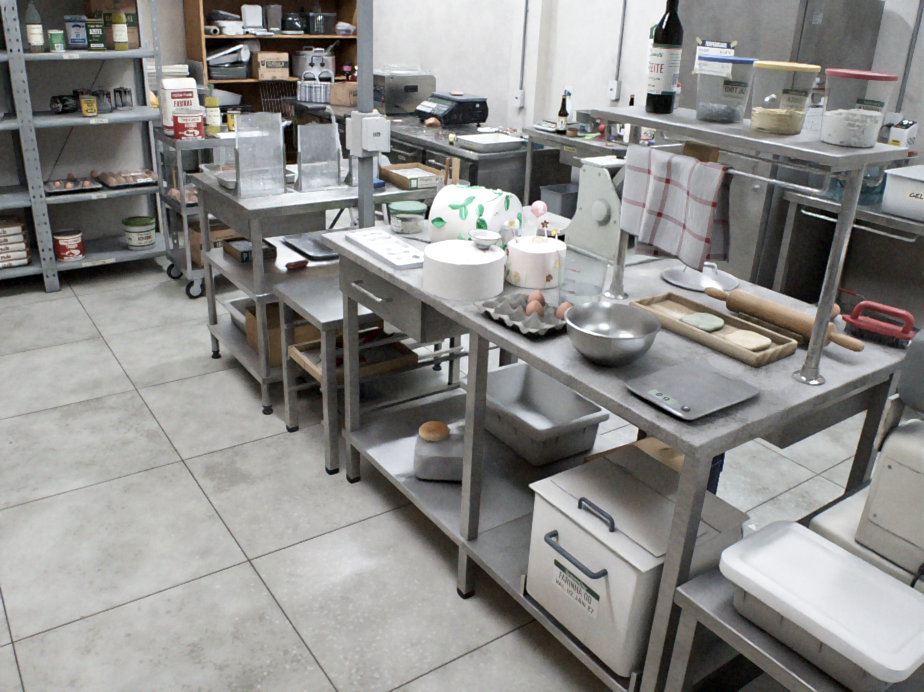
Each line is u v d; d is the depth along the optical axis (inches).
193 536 97.05
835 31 134.25
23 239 167.74
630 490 71.52
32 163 160.87
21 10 164.88
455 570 93.47
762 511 106.88
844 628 47.33
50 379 133.95
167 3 268.69
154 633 81.88
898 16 140.31
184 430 120.42
